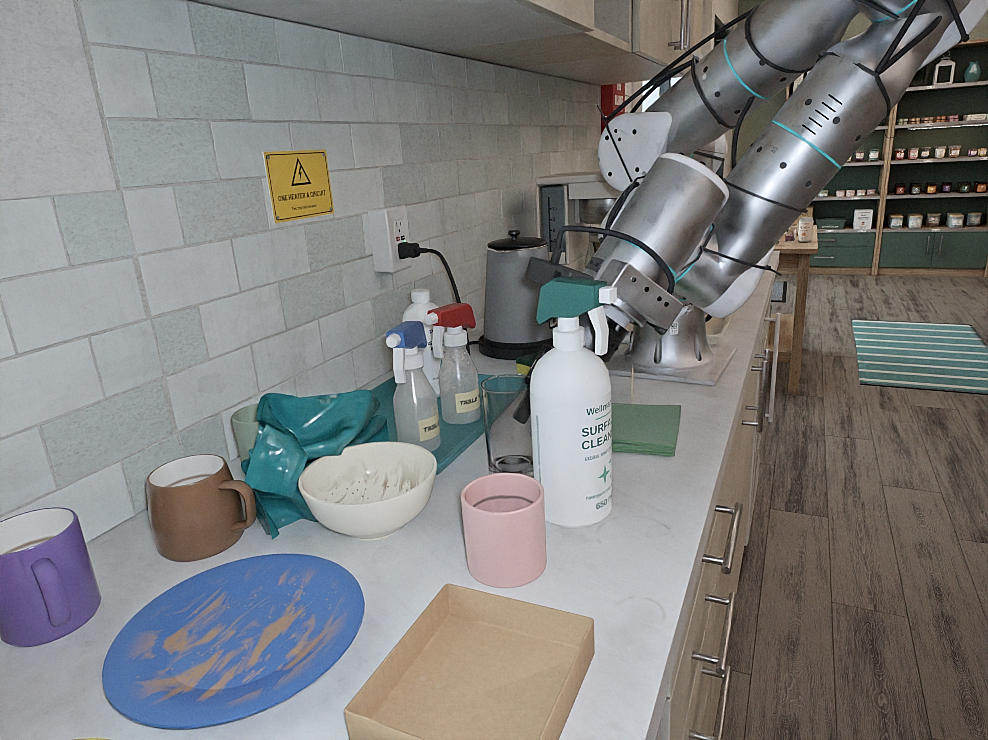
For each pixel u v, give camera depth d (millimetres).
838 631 1795
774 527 2287
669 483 789
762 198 807
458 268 1491
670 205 748
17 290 654
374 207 1183
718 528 1117
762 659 1716
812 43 805
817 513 2353
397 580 641
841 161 793
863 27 5747
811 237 3339
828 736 1487
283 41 952
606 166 1061
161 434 817
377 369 1231
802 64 835
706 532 728
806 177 792
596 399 663
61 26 682
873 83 742
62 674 548
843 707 1558
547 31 1192
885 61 725
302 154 1002
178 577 668
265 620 587
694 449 870
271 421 749
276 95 948
